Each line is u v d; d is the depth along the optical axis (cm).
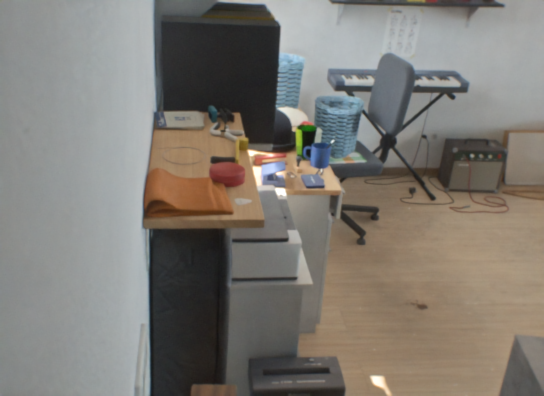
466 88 394.3
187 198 115.6
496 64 427.9
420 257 356.8
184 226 111.6
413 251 362.2
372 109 371.2
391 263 349.2
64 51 38.8
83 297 45.8
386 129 354.3
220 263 131.7
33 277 30.7
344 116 342.5
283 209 229.7
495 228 392.9
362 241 364.0
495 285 336.5
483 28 415.7
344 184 437.4
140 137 106.1
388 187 437.1
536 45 425.2
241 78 165.5
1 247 25.3
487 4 386.6
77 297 43.3
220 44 160.9
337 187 259.6
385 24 406.8
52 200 34.9
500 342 294.9
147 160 126.7
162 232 132.3
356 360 277.0
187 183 121.6
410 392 262.2
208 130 150.6
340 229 380.0
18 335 28.1
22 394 29.1
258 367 221.4
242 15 175.6
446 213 407.0
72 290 41.3
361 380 266.3
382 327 298.5
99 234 54.2
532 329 305.3
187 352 140.1
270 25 167.4
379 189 433.4
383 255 356.2
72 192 41.0
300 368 222.6
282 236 211.6
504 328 304.4
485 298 325.2
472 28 414.8
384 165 452.8
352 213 399.4
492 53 424.1
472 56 423.4
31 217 30.2
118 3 72.1
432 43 416.1
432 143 449.1
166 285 131.9
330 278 332.3
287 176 266.5
